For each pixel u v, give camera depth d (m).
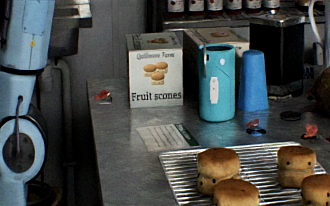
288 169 1.186
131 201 1.230
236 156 1.177
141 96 1.735
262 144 1.405
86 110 3.523
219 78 1.598
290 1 3.547
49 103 3.493
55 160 3.543
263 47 1.753
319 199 1.051
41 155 1.566
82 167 3.567
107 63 3.499
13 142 1.545
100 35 3.472
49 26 1.570
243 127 1.581
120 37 3.487
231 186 1.062
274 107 1.712
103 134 1.562
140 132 1.561
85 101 3.515
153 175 1.337
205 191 1.170
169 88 1.737
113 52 3.492
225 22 3.544
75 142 3.542
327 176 1.093
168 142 1.497
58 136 3.525
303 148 1.213
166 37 1.848
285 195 1.234
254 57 1.677
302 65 1.785
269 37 1.736
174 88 1.738
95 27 3.462
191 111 1.700
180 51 1.725
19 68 1.538
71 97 3.502
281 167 1.197
